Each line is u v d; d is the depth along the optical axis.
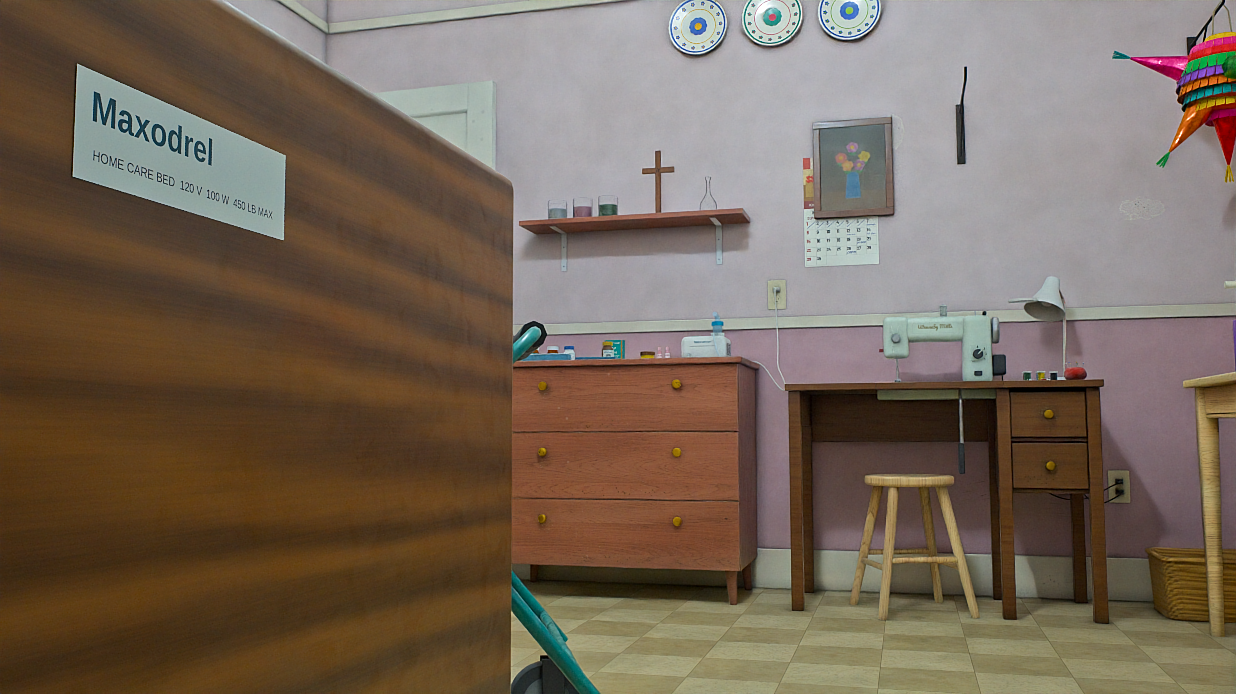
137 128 0.494
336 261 0.666
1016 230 3.895
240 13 0.577
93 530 0.462
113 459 0.475
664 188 4.261
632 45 4.344
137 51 0.496
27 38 0.433
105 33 0.476
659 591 3.954
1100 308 3.791
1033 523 3.802
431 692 0.782
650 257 4.253
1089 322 3.805
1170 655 2.812
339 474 0.663
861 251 4.035
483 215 0.902
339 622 0.659
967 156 3.961
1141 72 3.825
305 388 0.628
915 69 4.037
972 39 3.990
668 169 4.151
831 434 3.934
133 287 0.490
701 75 4.257
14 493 0.422
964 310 3.921
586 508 3.768
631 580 4.156
